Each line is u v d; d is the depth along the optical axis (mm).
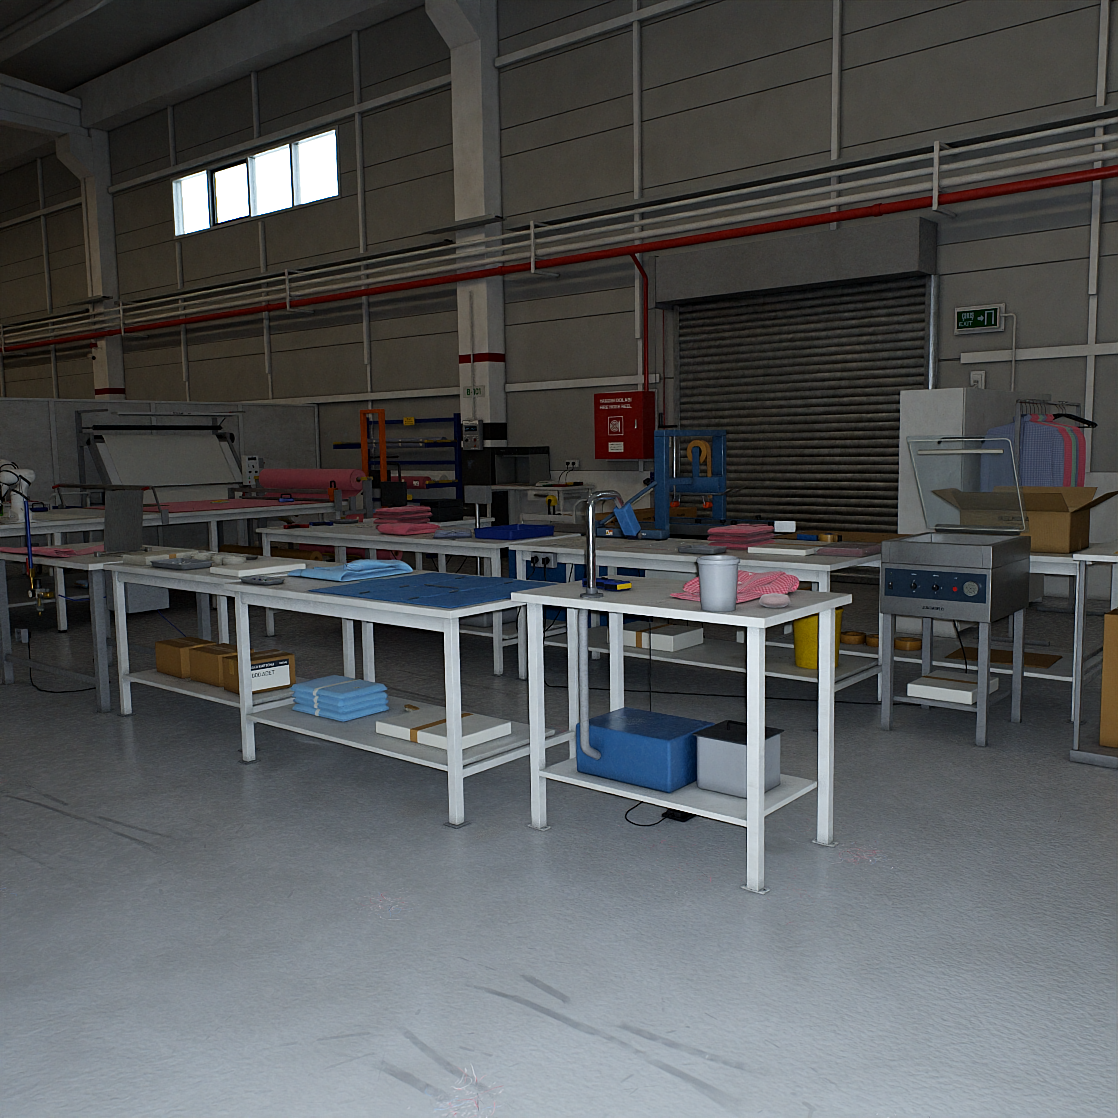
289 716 4619
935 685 4982
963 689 4894
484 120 12348
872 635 6010
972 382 9197
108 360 18345
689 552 5505
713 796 3481
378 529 7097
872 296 9788
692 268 10572
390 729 4263
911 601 4887
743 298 10636
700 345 11006
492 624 6814
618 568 7195
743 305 10651
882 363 9788
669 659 5714
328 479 10520
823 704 3577
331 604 4220
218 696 5019
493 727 4193
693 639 6033
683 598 3489
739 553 5462
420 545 6712
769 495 10662
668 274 10758
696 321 11009
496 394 12770
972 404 7236
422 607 3827
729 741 3463
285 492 10536
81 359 19507
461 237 12708
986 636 4695
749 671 3196
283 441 14826
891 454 9817
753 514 10800
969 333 9318
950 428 7196
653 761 3534
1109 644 4500
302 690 4667
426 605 3866
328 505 10006
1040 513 5234
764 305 10496
